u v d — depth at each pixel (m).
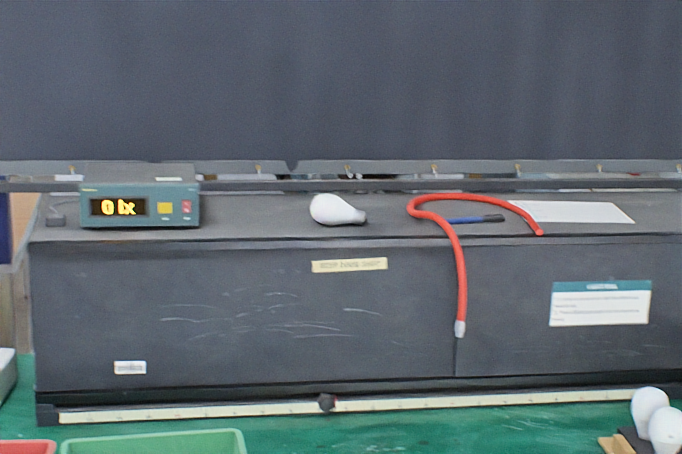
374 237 1.817
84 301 1.764
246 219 1.897
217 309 1.808
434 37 2.040
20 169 1.973
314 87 2.026
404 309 1.867
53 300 1.754
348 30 2.009
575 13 2.075
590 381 1.957
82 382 1.804
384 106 2.056
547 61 2.091
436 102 2.077
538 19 2.064
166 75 1.967
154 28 1.938
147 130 1.991
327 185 2.077
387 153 2.086
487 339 1.901
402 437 1.810
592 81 2.122
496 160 2.129
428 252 1.844
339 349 1.868
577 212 2.027
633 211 2.053
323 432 1.818
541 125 2.124
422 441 1.799
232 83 1.999
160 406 1.829
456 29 2.043
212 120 2.011
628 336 1.949
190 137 2.012
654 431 1.679
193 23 1.956
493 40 2.055
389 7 1.999
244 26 1.969
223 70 1.991
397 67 2.039
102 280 1.759
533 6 2.053
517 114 2.108
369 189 2.094
